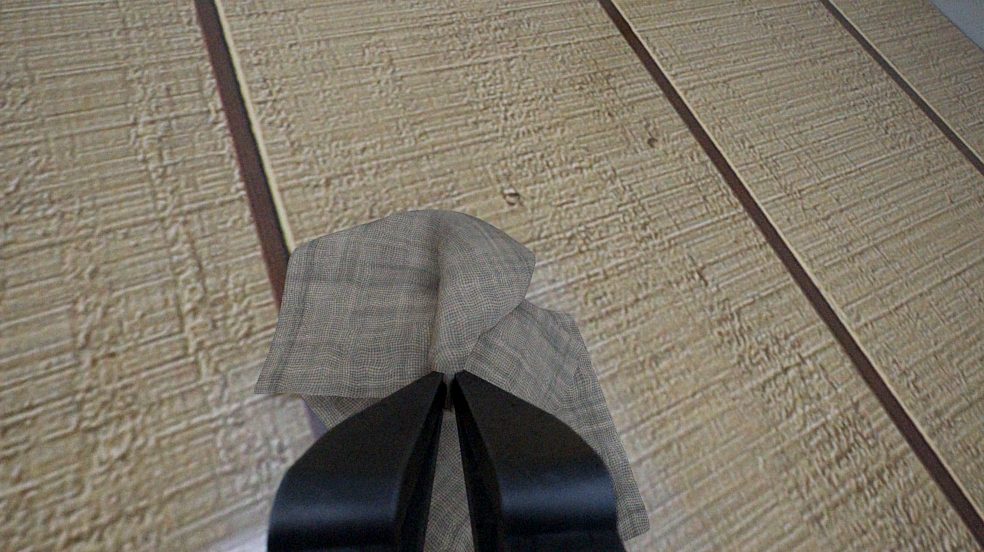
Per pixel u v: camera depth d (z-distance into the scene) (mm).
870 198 254
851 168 262
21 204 167
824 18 325
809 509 174
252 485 144
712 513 167
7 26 197
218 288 167
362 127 210
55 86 190
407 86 225
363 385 144
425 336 147
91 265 163
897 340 216
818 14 325
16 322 151
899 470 188
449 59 239
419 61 234
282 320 165
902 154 276
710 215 227
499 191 209
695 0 304
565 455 71
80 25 205
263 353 161
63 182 173
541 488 66
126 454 141
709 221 225
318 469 66
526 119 231
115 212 172
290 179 192
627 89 254
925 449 194
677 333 195
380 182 199
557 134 231
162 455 143
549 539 64
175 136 190
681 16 293
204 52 211
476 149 217
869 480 183
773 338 203
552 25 266
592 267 201
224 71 209
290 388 146
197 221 177
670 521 163
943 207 262
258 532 139
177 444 145
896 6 351
